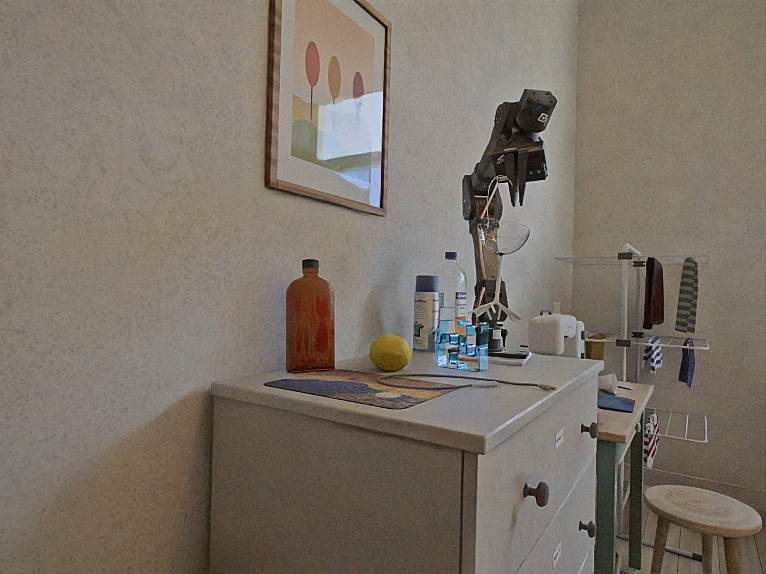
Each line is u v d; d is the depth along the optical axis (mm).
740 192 2619
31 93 589
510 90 2048
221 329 829
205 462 806
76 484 639
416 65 1376
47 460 610
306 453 683
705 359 2689
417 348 1232
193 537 789
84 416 646
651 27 2875
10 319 575
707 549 1579
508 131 1041
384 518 608
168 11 738
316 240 1030
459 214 1636
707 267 2694
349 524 638
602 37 3025
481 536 554
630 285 2905
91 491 655
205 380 804
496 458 592
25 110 585
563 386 835
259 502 733
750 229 2592
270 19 906
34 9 591
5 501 574
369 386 781
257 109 888
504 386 817
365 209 1151
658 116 2844
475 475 543
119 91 678
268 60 907
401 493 595
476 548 542
